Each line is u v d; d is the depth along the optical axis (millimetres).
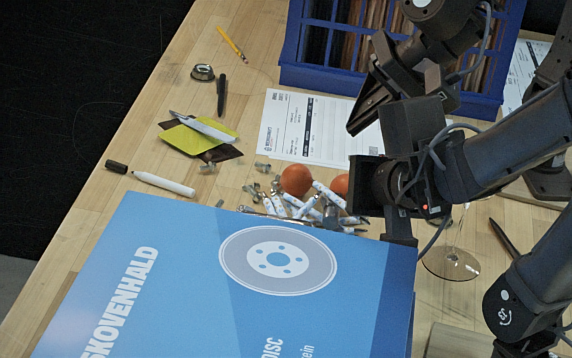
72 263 1308
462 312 1347
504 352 1161
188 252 1137
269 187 1516
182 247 1143
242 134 1627
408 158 1207
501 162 1093
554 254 1070
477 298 1376
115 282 1077
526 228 1531
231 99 1713
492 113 1777
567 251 1055
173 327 1035
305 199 1505
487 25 1254
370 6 1734
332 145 1638
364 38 1765
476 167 1118
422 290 1372
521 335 1135
